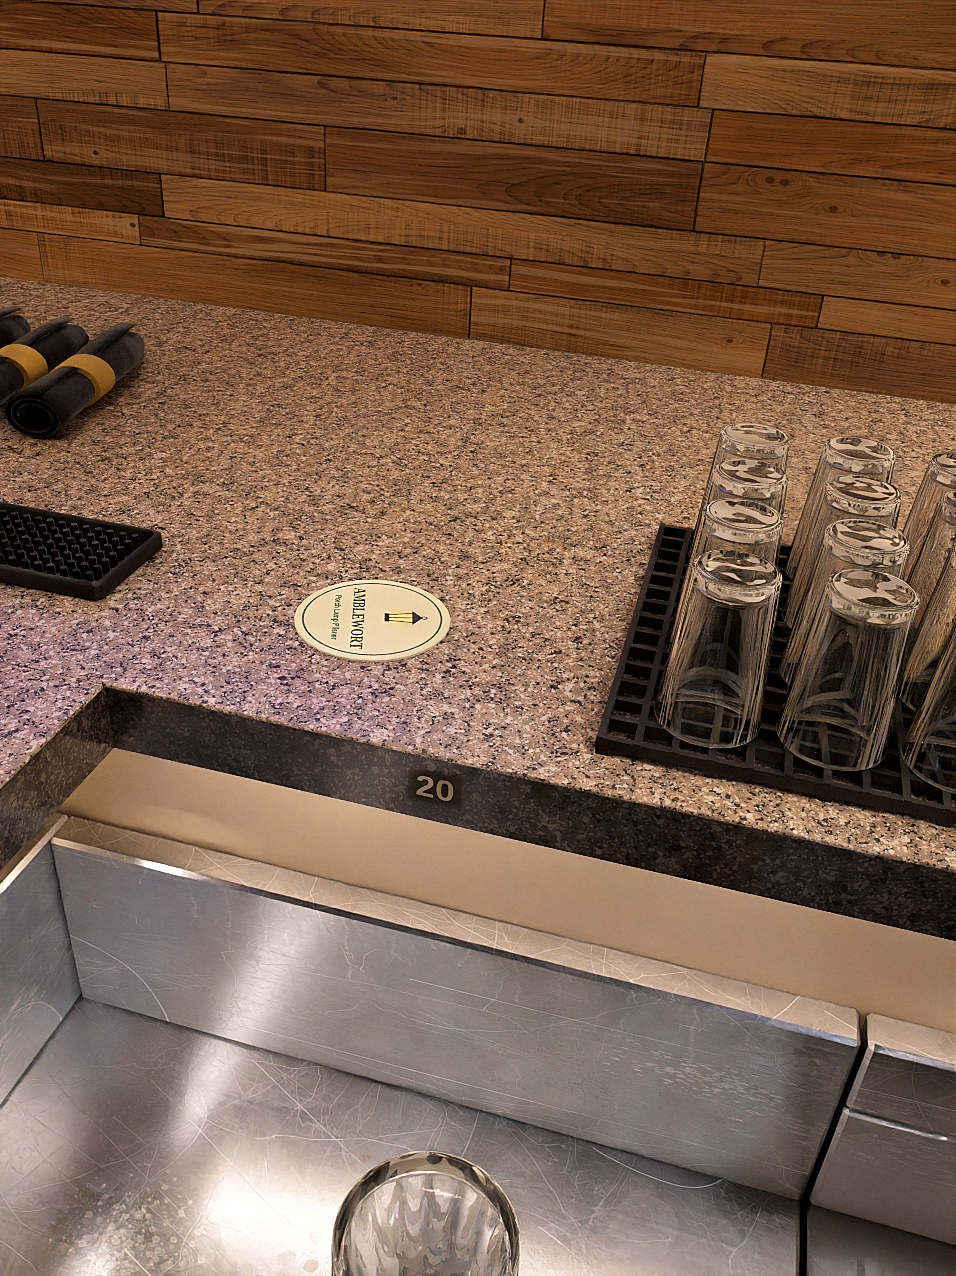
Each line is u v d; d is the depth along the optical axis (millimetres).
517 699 629
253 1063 770
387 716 608
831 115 1857
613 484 898
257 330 1208
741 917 632
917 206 1893
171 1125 727
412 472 897
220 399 1019
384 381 1085
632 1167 718
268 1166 706
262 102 2105
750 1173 701
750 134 1906
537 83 1960
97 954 775
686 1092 678
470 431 982
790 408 1079
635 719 599
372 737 591
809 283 2003
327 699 619
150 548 744
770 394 1112
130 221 2305
